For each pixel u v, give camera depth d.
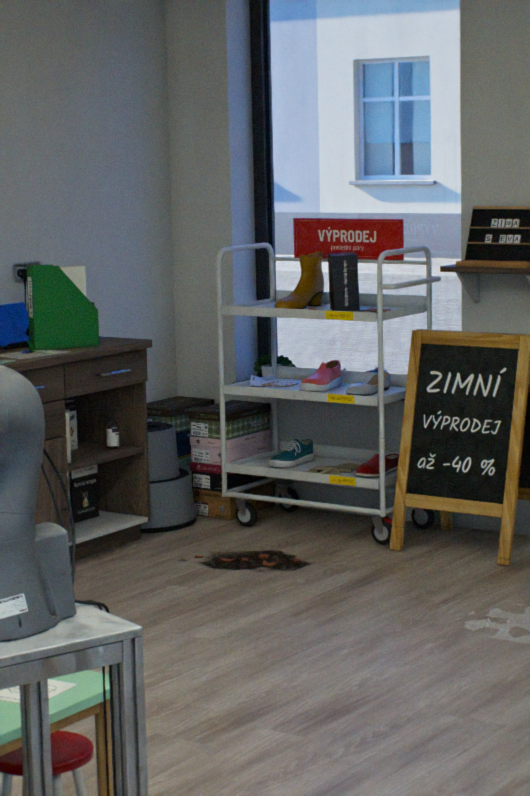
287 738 4.559
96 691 3.533
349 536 6.808
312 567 6.338
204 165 7.394
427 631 5.497
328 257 6.838
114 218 7.214
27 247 6.789
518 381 6.317
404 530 6.887
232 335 7.433
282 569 6.320
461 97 6.655
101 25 7.064
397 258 6.846
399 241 6.830
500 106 6.567
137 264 7.359
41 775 3.216
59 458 6.310
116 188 7.211
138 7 7.251
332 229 7.000
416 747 4.469
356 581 6.127
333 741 4.528
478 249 6.603
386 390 6.839
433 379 6.526
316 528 6.959
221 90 7.290
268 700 4.867
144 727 2.919
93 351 6.396
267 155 7.429
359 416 7.121
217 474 7.154
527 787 4.181
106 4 7.081
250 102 7.410
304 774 4.301
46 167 6.848
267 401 7.376
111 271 7.220
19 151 6.715
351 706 4.799
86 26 6.989
